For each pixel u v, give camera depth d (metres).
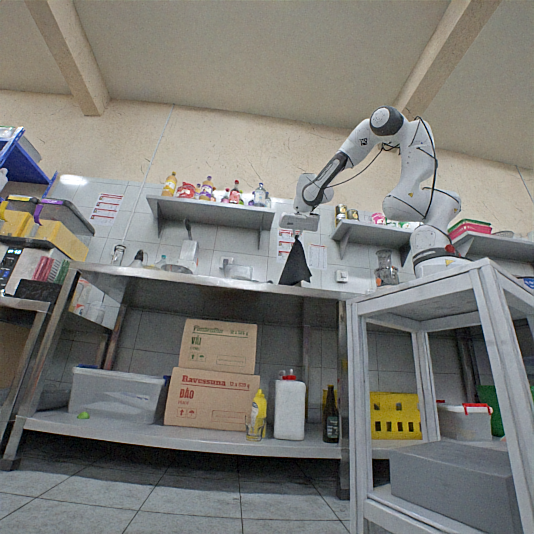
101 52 2.069
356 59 2.007
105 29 1.907
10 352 1.139
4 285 1.225
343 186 2.291
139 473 0.918
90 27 1.894
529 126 2.324
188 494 0.800
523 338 1.445
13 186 1.938
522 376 0.393
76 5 1.759
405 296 0.621
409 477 0.538
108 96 2.409
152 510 0.675
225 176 2.190
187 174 2.158
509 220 2.393
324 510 0.761
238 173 2.218
